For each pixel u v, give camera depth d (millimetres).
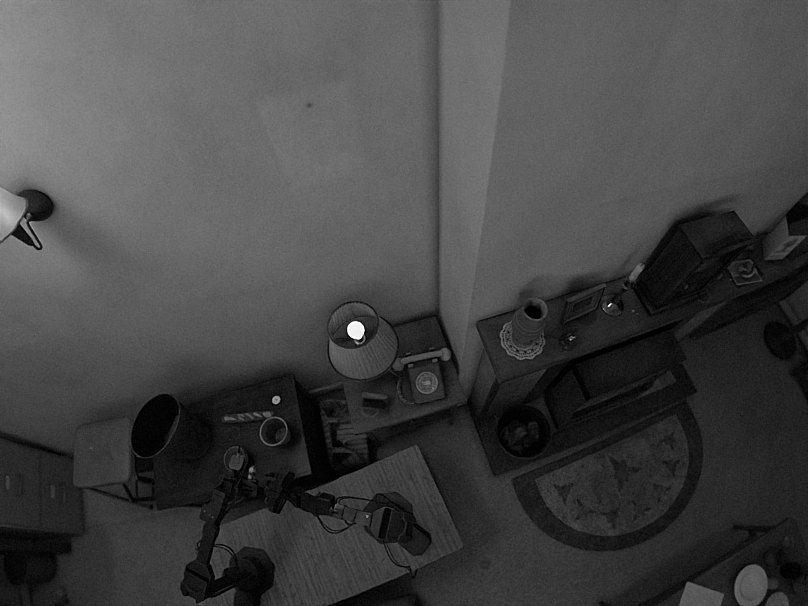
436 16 683
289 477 1268
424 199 1144
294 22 616
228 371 1689
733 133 780
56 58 482
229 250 1069
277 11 588
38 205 677
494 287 1106
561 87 573
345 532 1479
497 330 1251
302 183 956
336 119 830
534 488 1946
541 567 1765
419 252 1366
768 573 1281
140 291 1076
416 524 1481
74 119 593
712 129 751
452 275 1285
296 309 1437
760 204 1169
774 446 1939
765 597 1231
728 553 1553
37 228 747
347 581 1388
